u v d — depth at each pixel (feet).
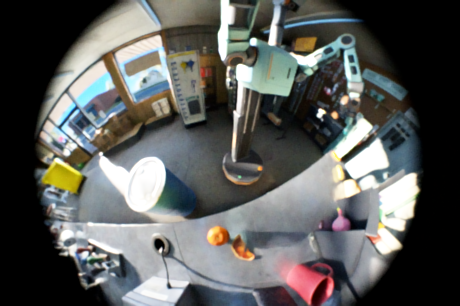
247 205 0.778
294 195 0.812
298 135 6.816
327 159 1.132
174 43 2.689
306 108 6.888
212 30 2.616
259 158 4.107
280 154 5.378
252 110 2.187
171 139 5.977
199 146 5.566
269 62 0.756
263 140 6.052
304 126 7.159
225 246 0.547
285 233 0.585
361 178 2.676
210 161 4.941
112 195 2.877
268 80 1.016
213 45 3.826
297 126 7.792
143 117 6.507
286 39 2.803
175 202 2.071
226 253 0.506
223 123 7.082
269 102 6.488
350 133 2.750
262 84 1.065
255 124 2.657
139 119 6.378
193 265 0.405
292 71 0.901
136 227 0.498
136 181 1.581
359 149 2.680
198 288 0.253
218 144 5.687
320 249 0.372
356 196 0.379
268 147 5.683
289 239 0.541
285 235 0.573
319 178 0.916
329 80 3.101
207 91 7.594
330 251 0.260
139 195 1.396
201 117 6.736
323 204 0.694
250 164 3.909
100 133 3.640
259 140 6.030
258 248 0.527
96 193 2.424
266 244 0.544
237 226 0.662
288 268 0.348
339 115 3.578
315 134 6.599
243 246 0.543
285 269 0.349
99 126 3.569
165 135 6.286
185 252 0.474
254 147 5.628
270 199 0.805
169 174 2.092
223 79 6.987
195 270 0.375
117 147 5.033
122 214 2.460
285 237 0.560
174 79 3.382
